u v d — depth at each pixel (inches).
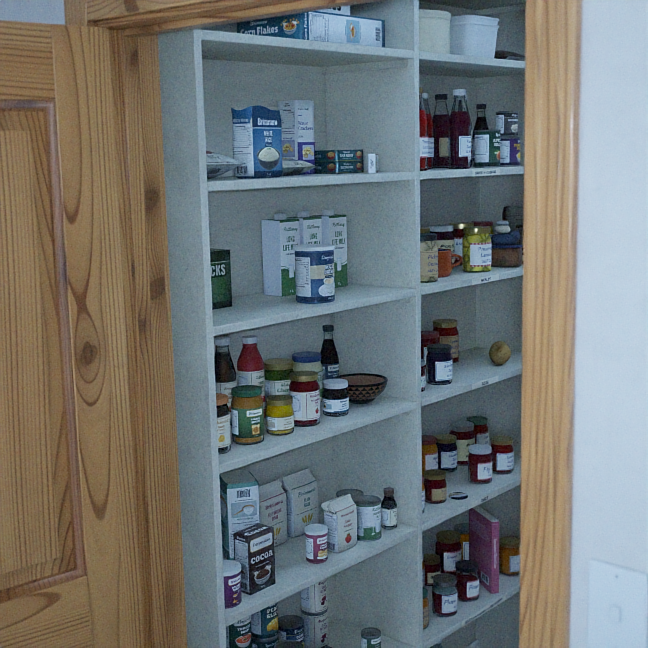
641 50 43.70
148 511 74.81
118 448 70.83
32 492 67.02
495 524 122.33
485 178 130.54
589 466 48.20
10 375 65.09
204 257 82.22
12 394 65.33
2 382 64.79
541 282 47.72
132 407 73.36
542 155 46.75
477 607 120.26
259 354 99.64
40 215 65.43
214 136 97.45
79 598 70.14
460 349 132.54
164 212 74.29
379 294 100.60
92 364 68.76
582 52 45.50
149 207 72.78
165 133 83.07
